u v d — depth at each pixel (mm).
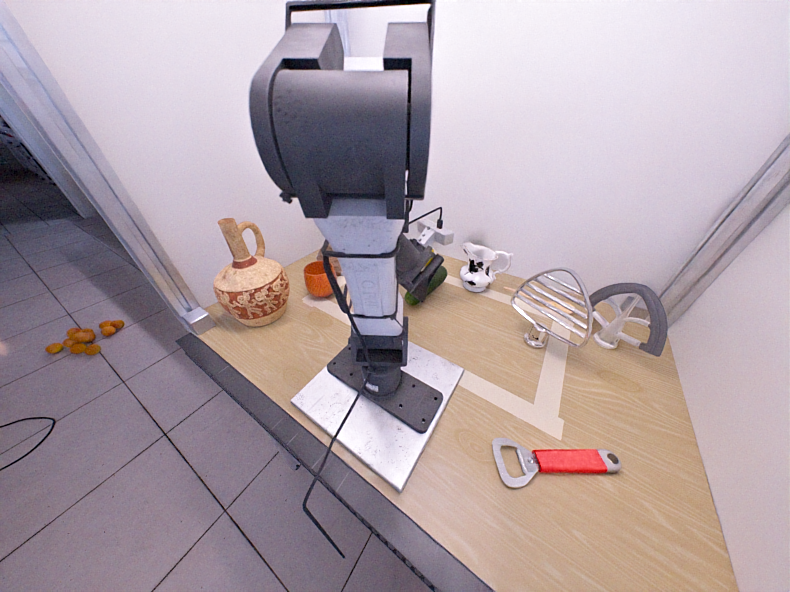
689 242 480
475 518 298
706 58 374
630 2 385
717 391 365
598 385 436
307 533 931
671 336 516
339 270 697
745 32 349
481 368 462
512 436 369
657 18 379
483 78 524
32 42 320
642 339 519
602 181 503
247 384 439
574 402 411
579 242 578
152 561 879
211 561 877
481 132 574
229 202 561
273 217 659
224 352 491
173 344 1642
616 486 323
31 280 2213
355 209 170
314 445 362
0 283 2177
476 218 681
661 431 376
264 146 129
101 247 2700
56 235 2928
